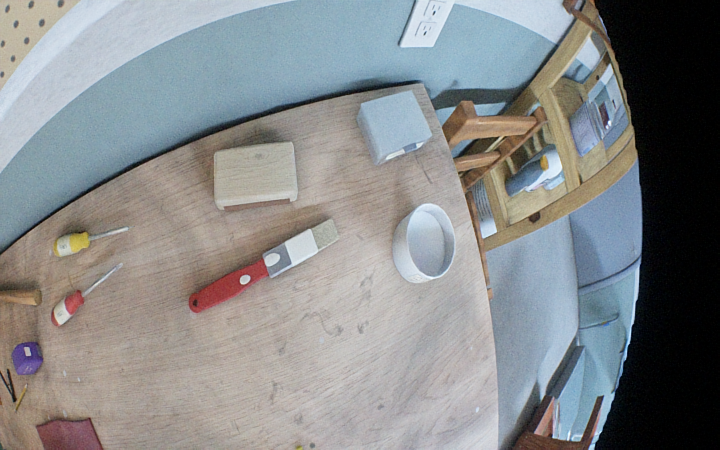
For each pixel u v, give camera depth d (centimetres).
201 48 27.2
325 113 41.4
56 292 34.9
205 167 39.5
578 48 21.9
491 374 33.6
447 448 31.3
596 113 28.1
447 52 37.9
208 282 36.4
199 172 39.3
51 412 29.8
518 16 27.1
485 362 34.1
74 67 19.7
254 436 32.4
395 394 33.6
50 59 16.5
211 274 36.6
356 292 36.4
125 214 37.9
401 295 36.4
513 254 127.3
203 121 39.0
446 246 34.4
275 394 33.7
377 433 32.5
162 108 32.9
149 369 33.6
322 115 41.4
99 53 20.5
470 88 50.3
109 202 38.3
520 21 28.1
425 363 34.4
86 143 30.5
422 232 35.1
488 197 83.3
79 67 20.2
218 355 34.5
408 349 34.9
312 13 27.5
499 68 43.4
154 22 21.3
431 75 43.8
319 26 29.6
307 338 35.2
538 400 105.9
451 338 35.1
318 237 36.4
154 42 23.5
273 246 37.4
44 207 36.0
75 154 30.9
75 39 17.1
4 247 36.2
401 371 34.3
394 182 39.5
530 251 127.8
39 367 31.5
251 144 40.2
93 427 30.4
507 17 28.1
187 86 31.5
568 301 119.8
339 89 42.5
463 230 38.3
